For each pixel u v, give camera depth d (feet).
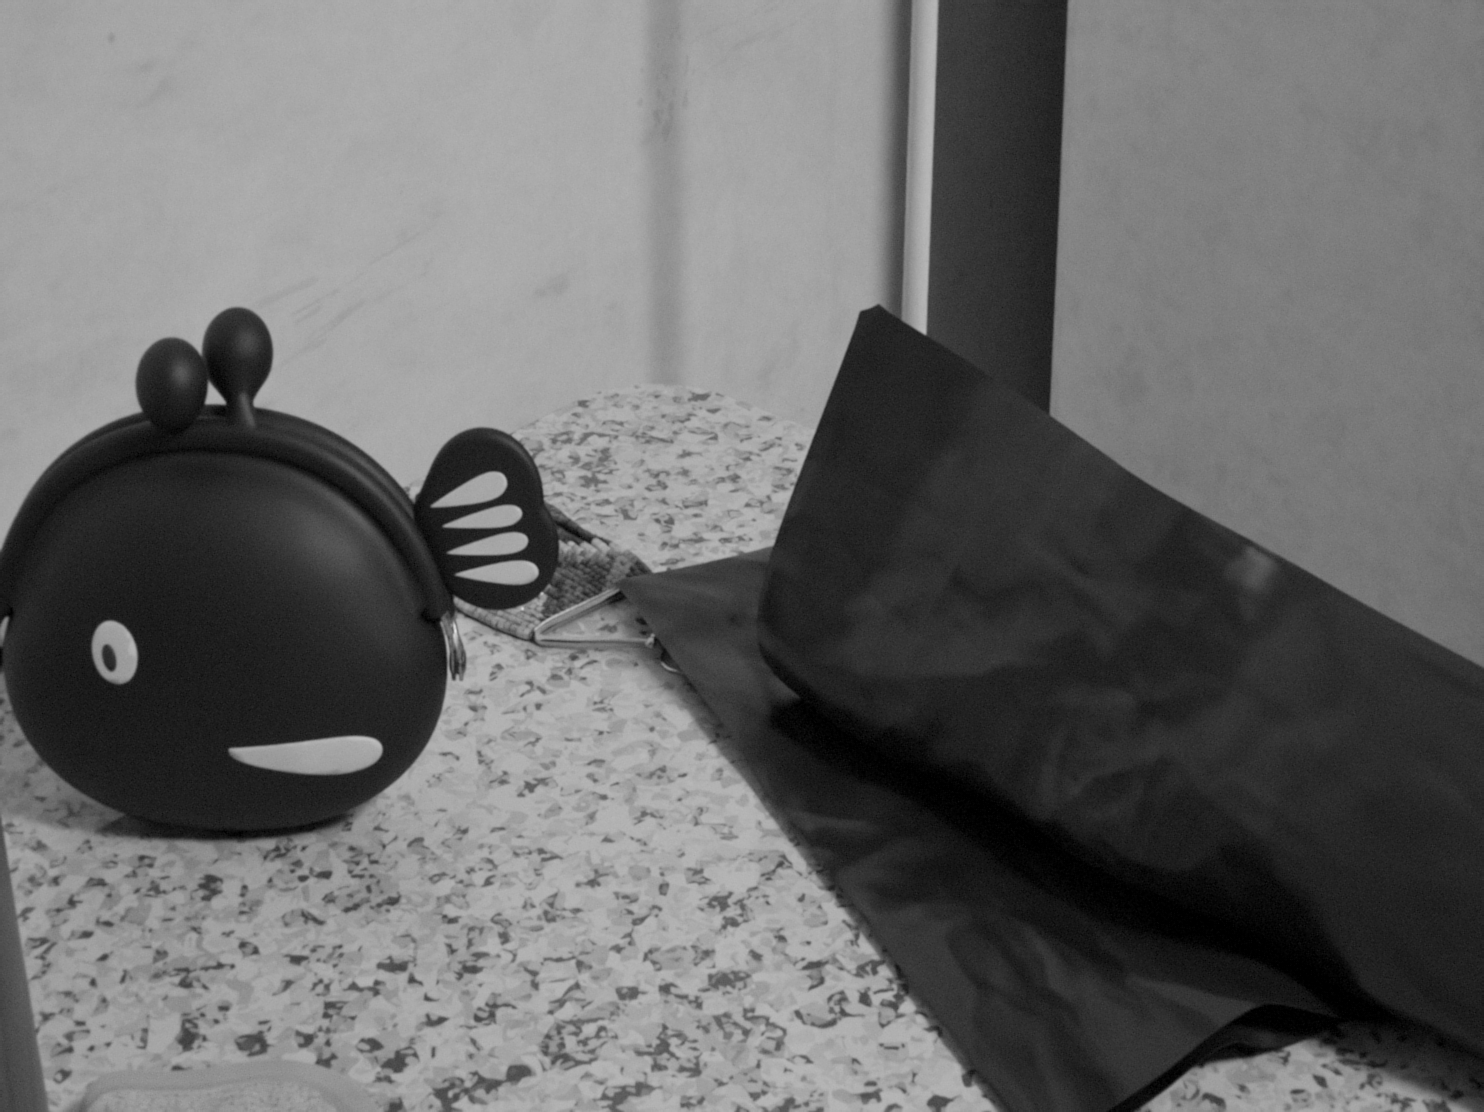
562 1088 1.341
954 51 2.525
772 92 2.302
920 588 1.559
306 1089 1.319
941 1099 1.337
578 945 1.452
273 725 1.475
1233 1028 1.350
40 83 1.653
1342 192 2.090
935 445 1.570
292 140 1.850
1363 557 2.167
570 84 2.081
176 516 1.453
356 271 1.933
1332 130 2.081
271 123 1.829
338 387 1.946
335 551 1.466
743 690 1.671
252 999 1.400
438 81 1.958
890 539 1.576
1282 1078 1.351
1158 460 2.288
